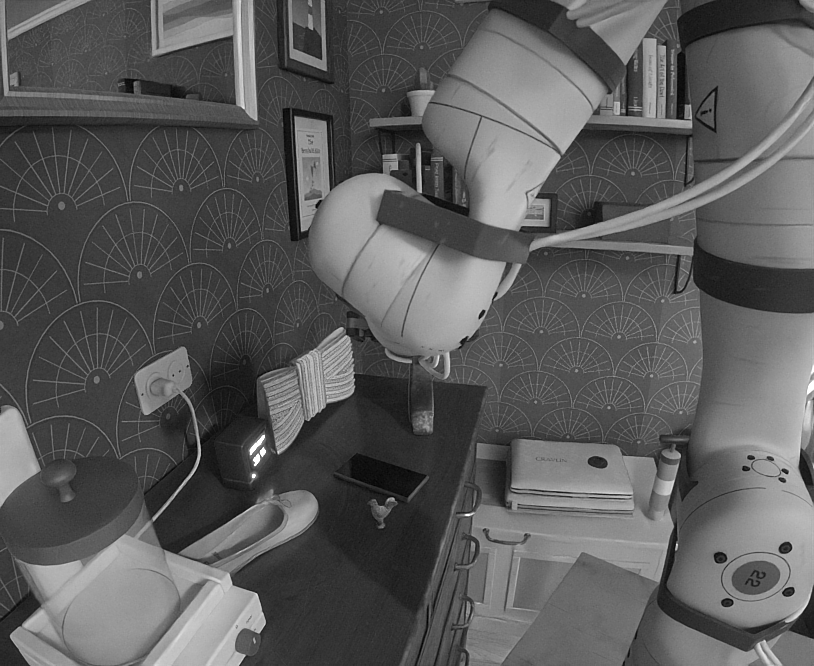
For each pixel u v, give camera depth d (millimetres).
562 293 1526
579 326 1543
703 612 241
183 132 798
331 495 745
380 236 225
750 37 179
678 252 1200
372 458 828
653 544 1185
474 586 1423
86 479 401
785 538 205
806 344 216
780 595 214
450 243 212
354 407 1028
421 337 233
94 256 640
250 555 599
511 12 181
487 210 206
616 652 446
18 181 501
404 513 701
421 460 835
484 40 193
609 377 1567
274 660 456
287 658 460
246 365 1070
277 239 1165
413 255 223
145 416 764
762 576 214
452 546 873
